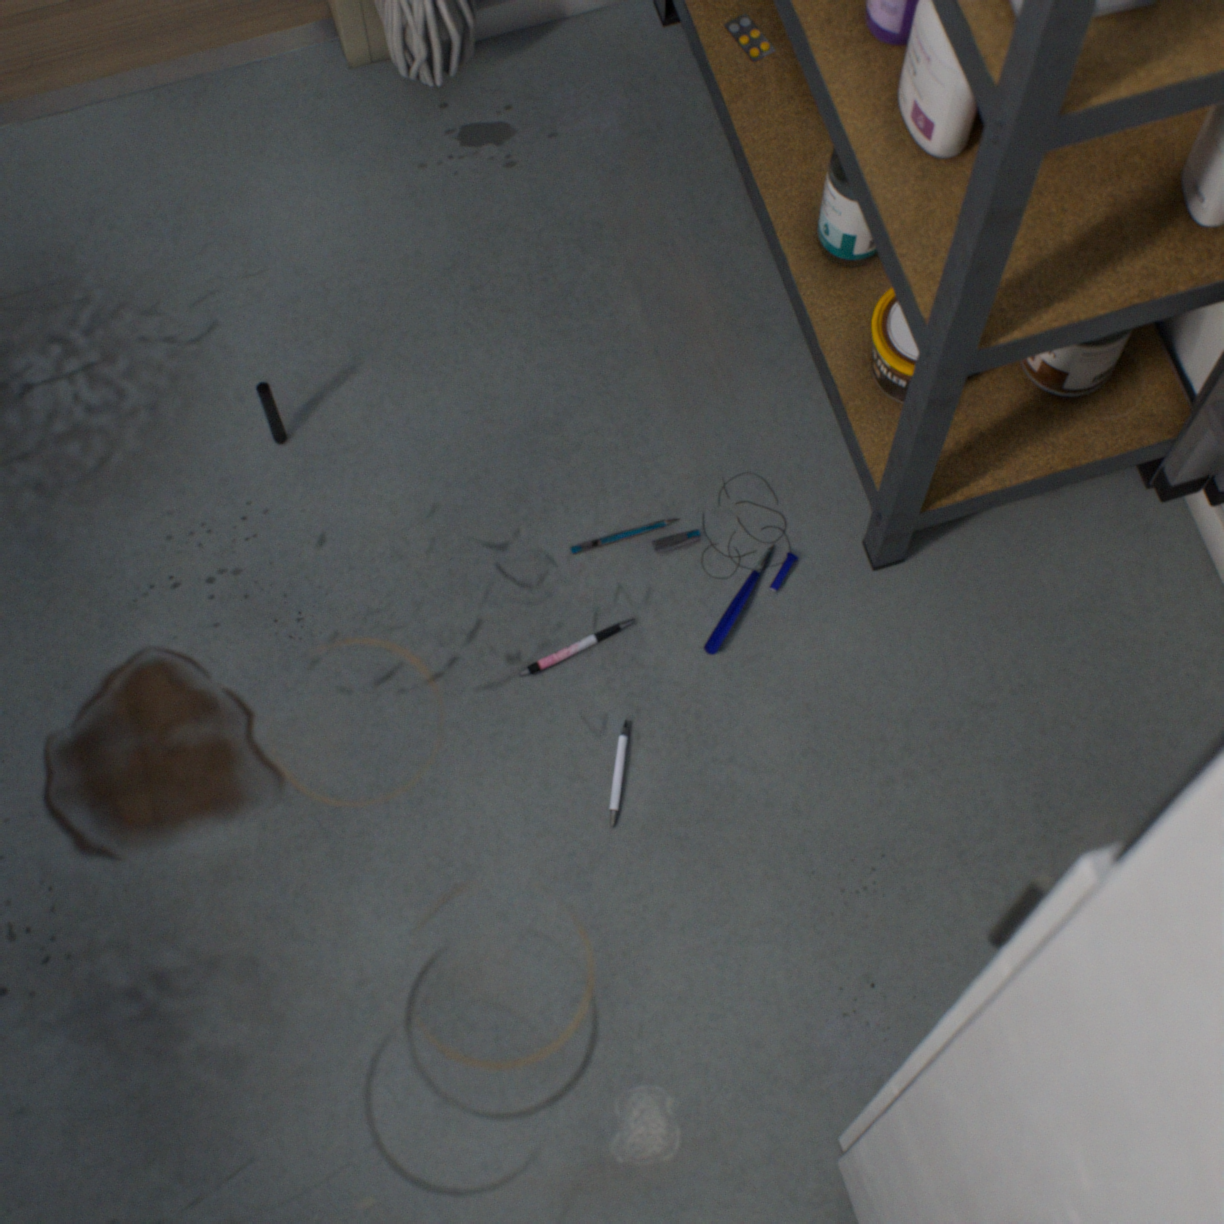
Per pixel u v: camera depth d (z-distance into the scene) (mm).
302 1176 2119
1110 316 1908
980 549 2361
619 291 2477
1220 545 2320
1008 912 1287
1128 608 2336
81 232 2505
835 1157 2126
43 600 2339
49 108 2564
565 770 2270
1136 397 2284
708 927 2209
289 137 2552
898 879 2227
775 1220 2104
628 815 2252
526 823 2249
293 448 2405
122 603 2338
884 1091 1715
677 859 2235
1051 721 2289
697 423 2416
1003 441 2265
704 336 2456
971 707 2295
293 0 2623
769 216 2364
